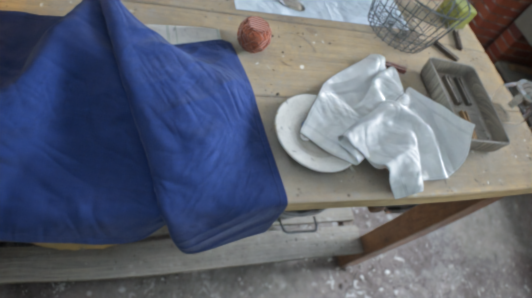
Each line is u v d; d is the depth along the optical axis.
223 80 0.488
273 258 1.072
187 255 1.004
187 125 0.417
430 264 1.458
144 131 0.401
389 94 0.614
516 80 2.270
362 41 0.704
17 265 0.858
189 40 0.548
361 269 1.357
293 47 0.633
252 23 0.553
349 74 0.629
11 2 0.503
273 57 0.604
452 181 0.572
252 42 0.558
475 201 0.765
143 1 0.583
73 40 0.394
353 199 0.497
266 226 0.524
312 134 0.522
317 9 0.715
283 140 0.493
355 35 0.708
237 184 0.451
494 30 2.241
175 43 0.536
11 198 0.360
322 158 0.506
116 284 1.087
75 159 0.399
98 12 0.430
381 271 1.377
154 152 0.402
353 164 0.530
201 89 0.455
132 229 0.410
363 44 0.699
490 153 0.641
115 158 0.412
